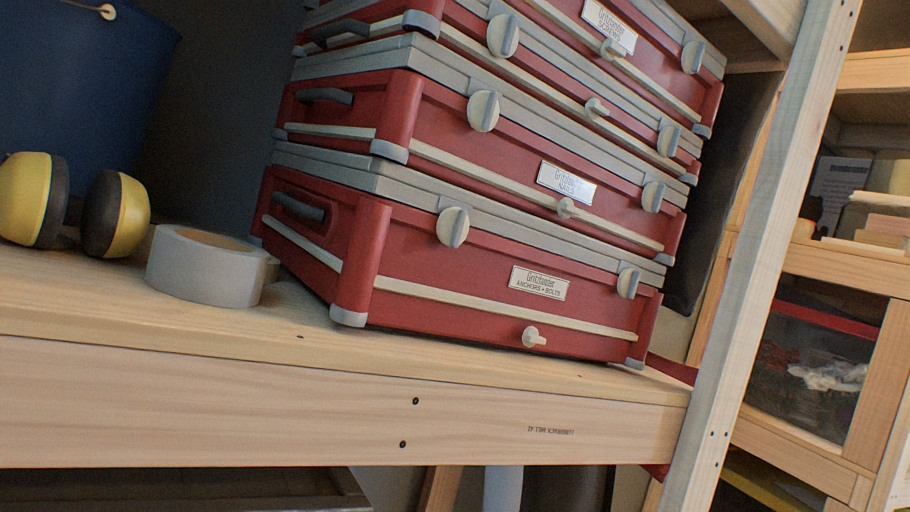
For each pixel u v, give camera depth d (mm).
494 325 672
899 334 1449
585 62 661
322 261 617
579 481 1231
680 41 756
